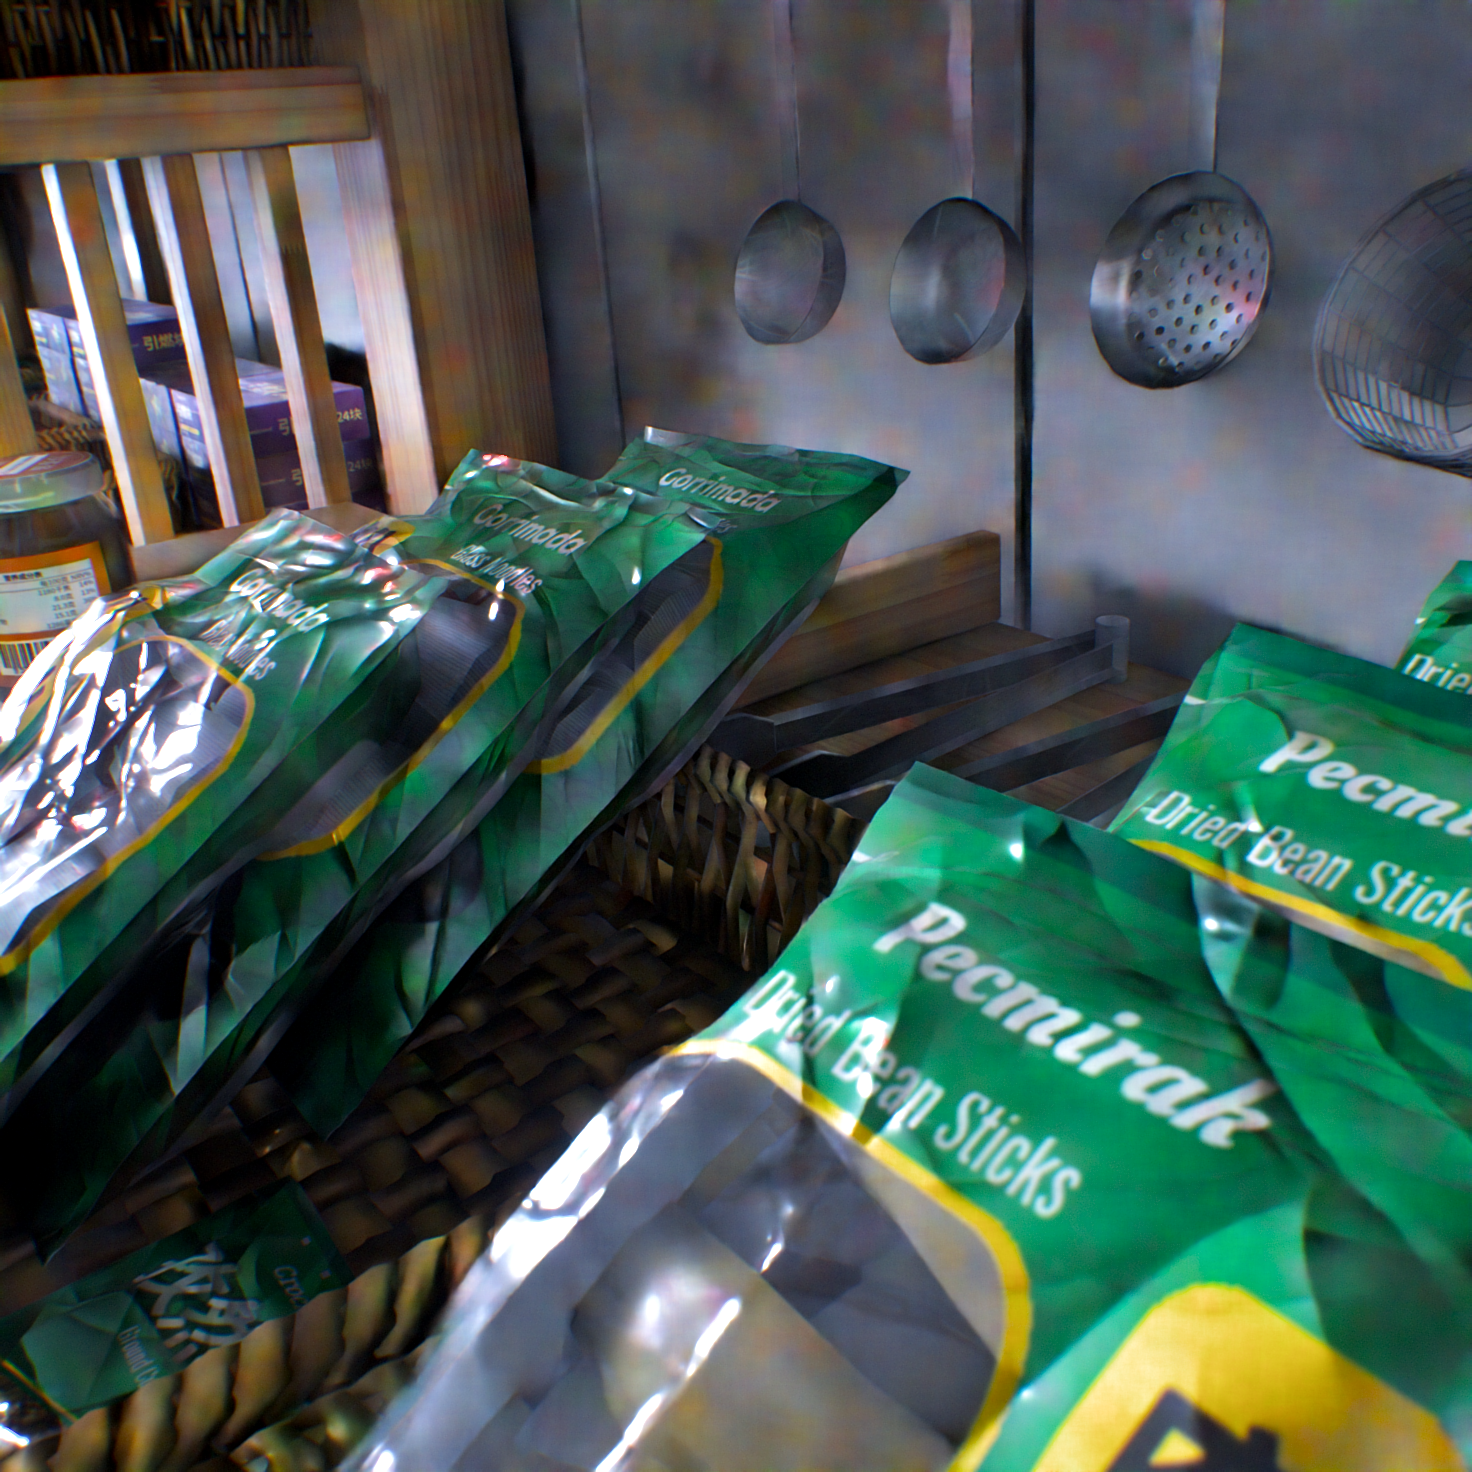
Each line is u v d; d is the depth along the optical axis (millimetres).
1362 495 605
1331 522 620
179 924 393
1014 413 752
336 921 392
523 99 1061
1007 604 797
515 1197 272
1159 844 248
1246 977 193
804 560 454
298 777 377
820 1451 163
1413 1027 178
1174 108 625
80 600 616
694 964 477
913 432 819
